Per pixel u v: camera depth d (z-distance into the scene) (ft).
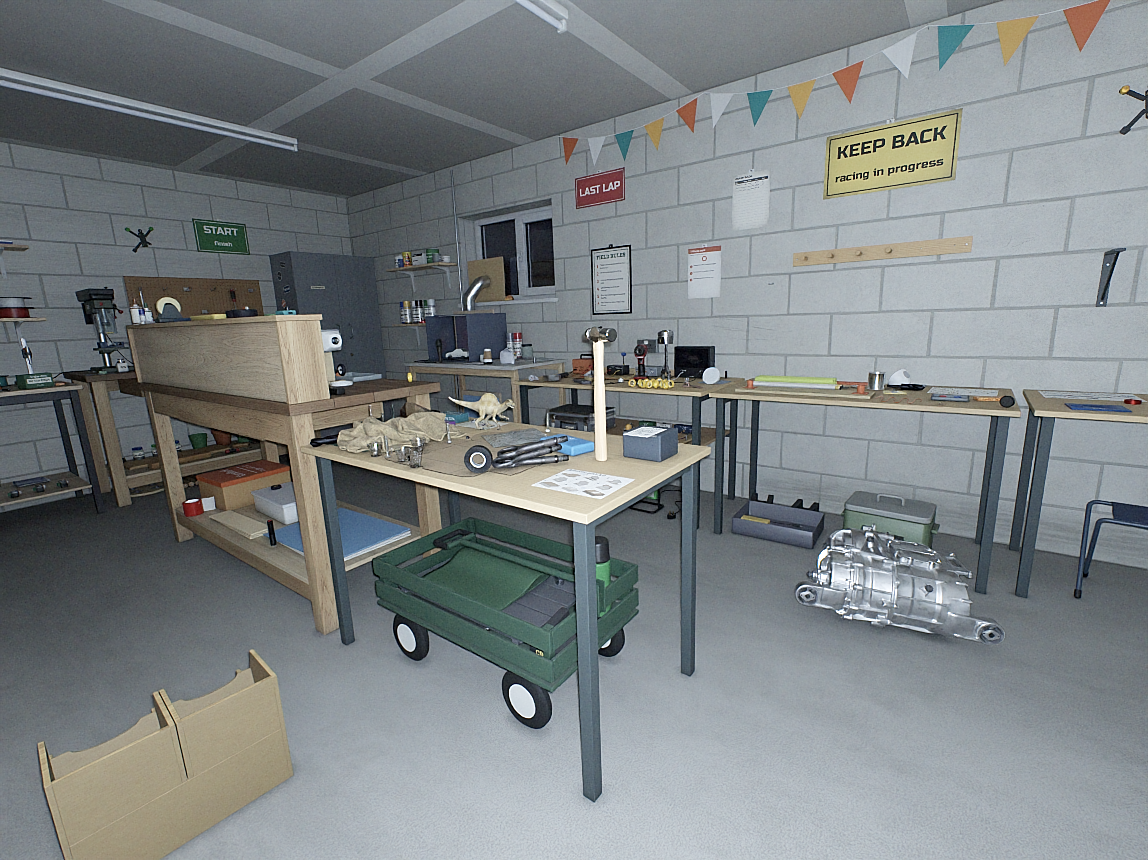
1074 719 4.825
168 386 8.291
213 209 14.277
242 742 4.190
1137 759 4.384
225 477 9.436
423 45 7.857
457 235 14.370
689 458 4.803
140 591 7.853
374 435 5.595
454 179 14.096
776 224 9.503
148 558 8.988
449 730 4.967
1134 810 3.951
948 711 4.974
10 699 5.615
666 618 6.659
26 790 4.481
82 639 6.671
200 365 7.402
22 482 11.338
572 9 7.079
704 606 6.898
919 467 8.863
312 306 15.362
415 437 5.588
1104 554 7.665
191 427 14.351
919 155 8.079
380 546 7.536
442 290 15.201
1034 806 4.011
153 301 13.366
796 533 8.495
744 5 7.137
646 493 4.430
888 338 8.787
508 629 4.741
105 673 5.986
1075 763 4.368
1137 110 6.694
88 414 12.409
